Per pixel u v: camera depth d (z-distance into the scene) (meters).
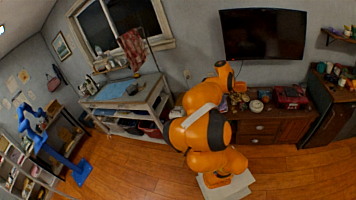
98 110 1.745
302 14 0.523
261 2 0.685
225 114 1.068
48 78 1.777
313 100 0.810
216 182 0.707
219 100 0.448
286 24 0.639
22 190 0.721
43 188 1.187
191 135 0.336
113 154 1.796
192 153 0.378
